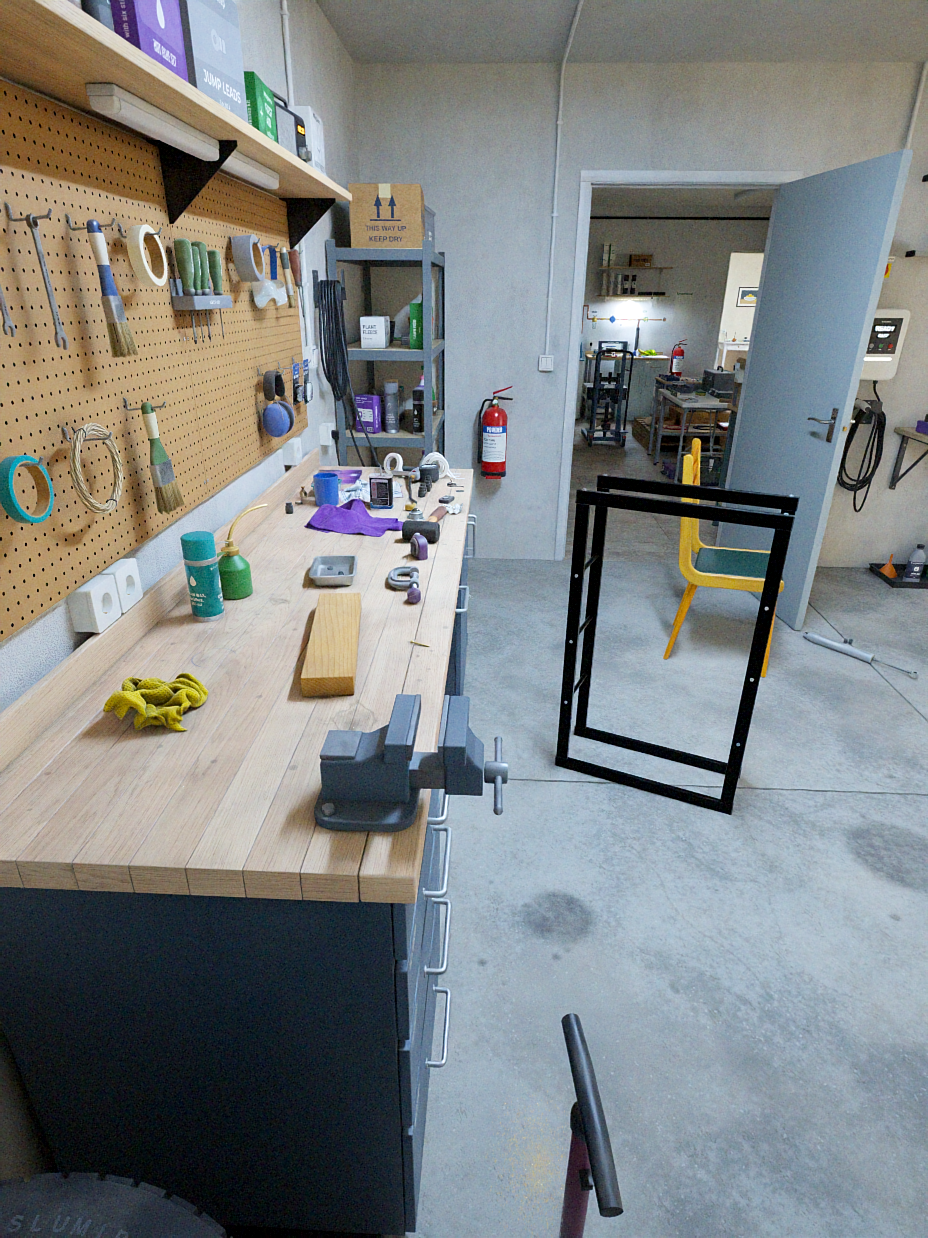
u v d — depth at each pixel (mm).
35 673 1173
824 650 3428
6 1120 1132
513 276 3891
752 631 3615
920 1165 1396
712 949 1854
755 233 9106
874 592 4109
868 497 4303
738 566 3164
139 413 1443
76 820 939
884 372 3909
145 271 1334
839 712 2918
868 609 3884
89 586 1265
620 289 9333
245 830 925
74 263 1207
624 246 9237
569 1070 1561
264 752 1082
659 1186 1359
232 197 1909
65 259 1182
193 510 1775
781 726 2818
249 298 2062
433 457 2661
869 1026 1662
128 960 967
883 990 1749
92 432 1194
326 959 948
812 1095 1517
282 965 957
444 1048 1377
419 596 1593
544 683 3112
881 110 3506
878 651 3424
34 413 1114
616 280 9406
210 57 1396
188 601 1604
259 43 2154
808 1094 1519
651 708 2932
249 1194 1193
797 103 3510
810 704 2973
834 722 2849
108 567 1353
